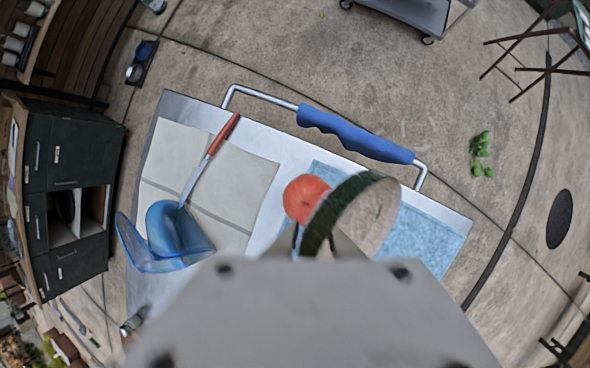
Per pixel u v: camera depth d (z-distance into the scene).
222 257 0.068
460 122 1.118
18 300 2.105
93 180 1.029
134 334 0.429
